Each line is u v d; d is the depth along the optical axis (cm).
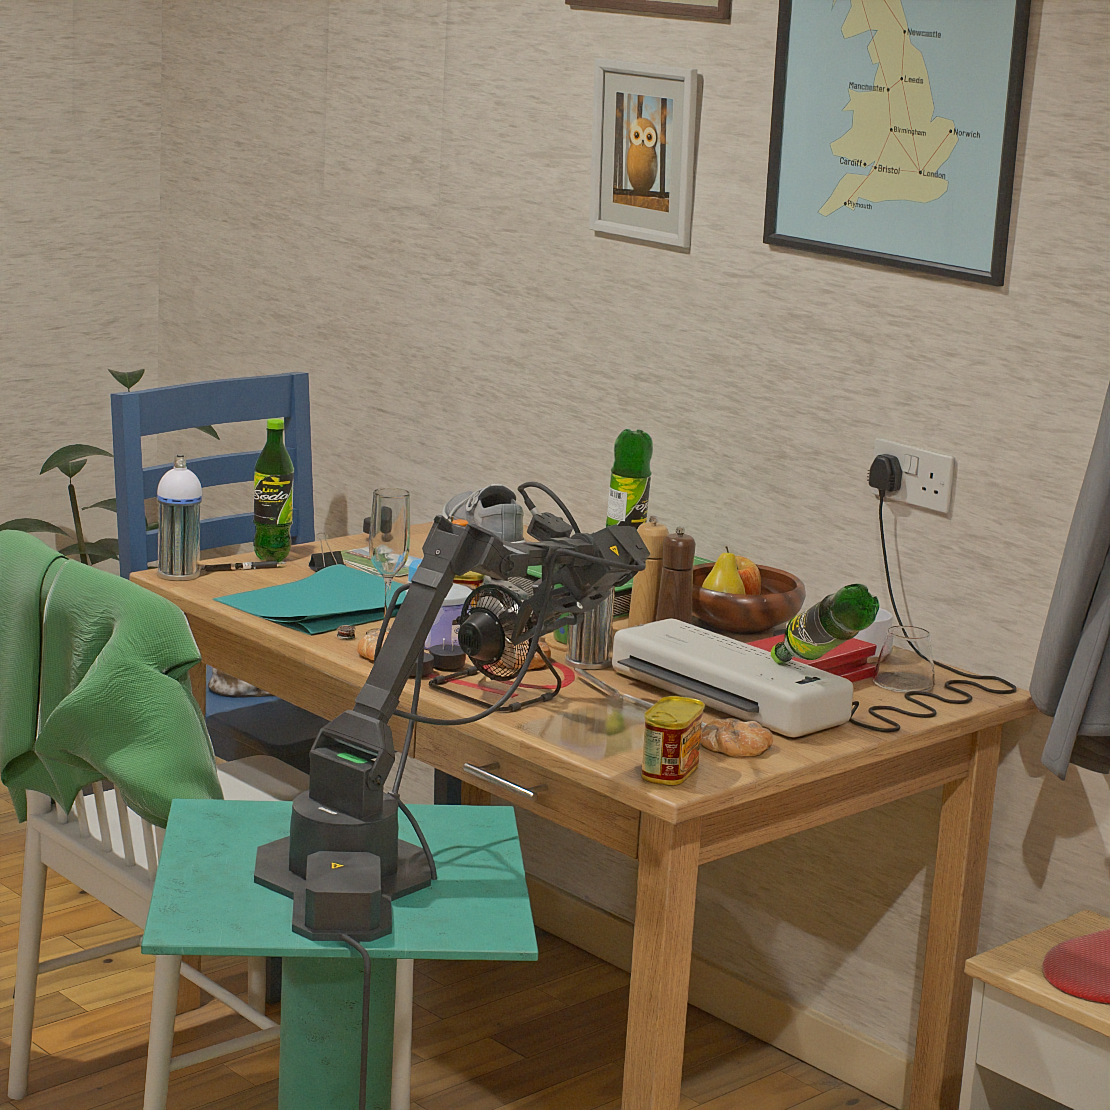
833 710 309.4
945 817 336.0
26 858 343.3
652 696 320.5
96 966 396.4
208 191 467.3
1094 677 305.4
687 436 378.7
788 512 364.8
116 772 297.2
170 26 469.0
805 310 356.5
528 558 279.6
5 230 457.5
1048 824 336.3
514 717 308.8
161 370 488.7
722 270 368.0
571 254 392.7
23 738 319.6
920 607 348.1
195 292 475.5
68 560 313.0
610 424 391.5
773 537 367.9
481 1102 358.5
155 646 299.8
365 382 438.6
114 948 357.1
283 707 393.0
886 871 360.3
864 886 364.0
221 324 470.4
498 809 294.4
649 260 379.5
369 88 425.7
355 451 443.8
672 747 286.0
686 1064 374.4
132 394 393.9
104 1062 363.9
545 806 306.2
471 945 255.0
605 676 327.8
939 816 351.0
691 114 365.8
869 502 352.5
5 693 321.0
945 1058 342.8
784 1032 379.2
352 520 447.5
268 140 450.3
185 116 469.5
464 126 408.1
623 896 405.5
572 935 414.7
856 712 318.9
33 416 471.6
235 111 456.9
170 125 473.8
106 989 388.2
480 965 405.3
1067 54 316.0
